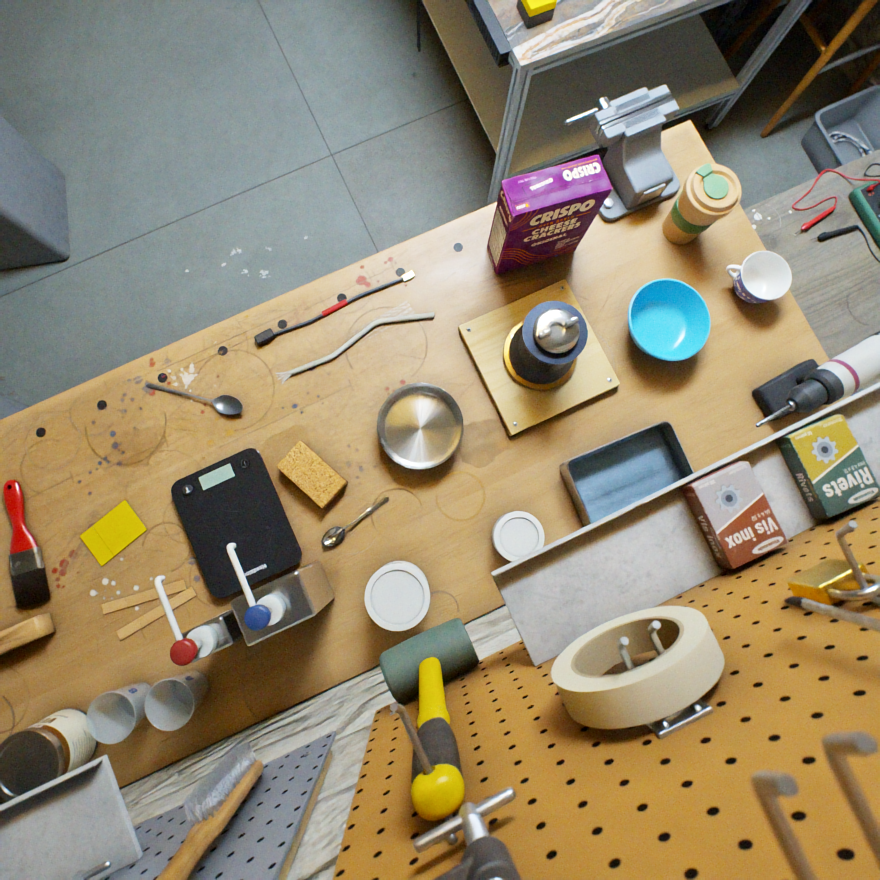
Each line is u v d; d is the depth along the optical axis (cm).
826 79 210.5
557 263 103.9
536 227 88.0
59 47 210.4
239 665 93.4
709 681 33.1
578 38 132.1
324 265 198.5
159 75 208.9
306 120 206.6
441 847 31.4
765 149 206.1
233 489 95.8
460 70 184.3
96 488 97.5
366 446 98.8
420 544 96.5
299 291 102.8
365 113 207.1
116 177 202.9
